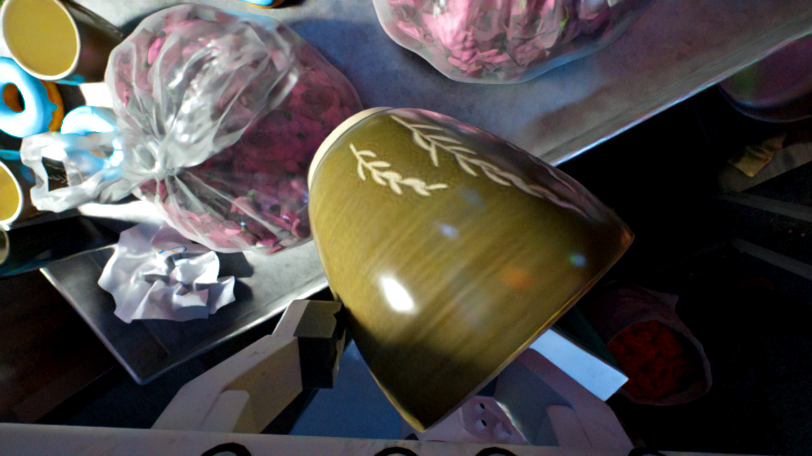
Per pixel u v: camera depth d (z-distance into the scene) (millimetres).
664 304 1242
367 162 95
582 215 79
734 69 336
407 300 77
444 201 80
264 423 80
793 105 890
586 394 71
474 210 78
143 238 493
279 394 82
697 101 937
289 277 495
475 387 71
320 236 104
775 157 954
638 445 1459
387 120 104
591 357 499
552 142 422
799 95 897
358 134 104
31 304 501
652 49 389
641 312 1178
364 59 413
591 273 71
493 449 52
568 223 76
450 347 72
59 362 499
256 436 52
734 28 378
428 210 81
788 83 900
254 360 74
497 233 74
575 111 411
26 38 367
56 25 386
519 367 81
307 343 84
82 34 345
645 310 1184
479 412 499
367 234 87
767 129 937
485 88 412
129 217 489
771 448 1508
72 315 538
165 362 522
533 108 414
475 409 501
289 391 85
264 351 77
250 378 73
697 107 941
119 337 493
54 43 391
